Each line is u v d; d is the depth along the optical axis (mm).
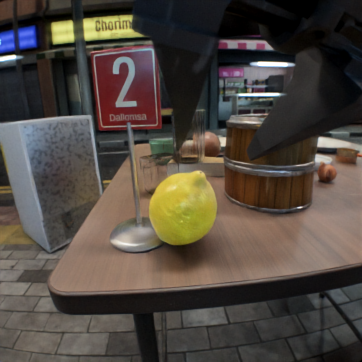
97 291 173
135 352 800
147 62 192
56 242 1426
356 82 90
